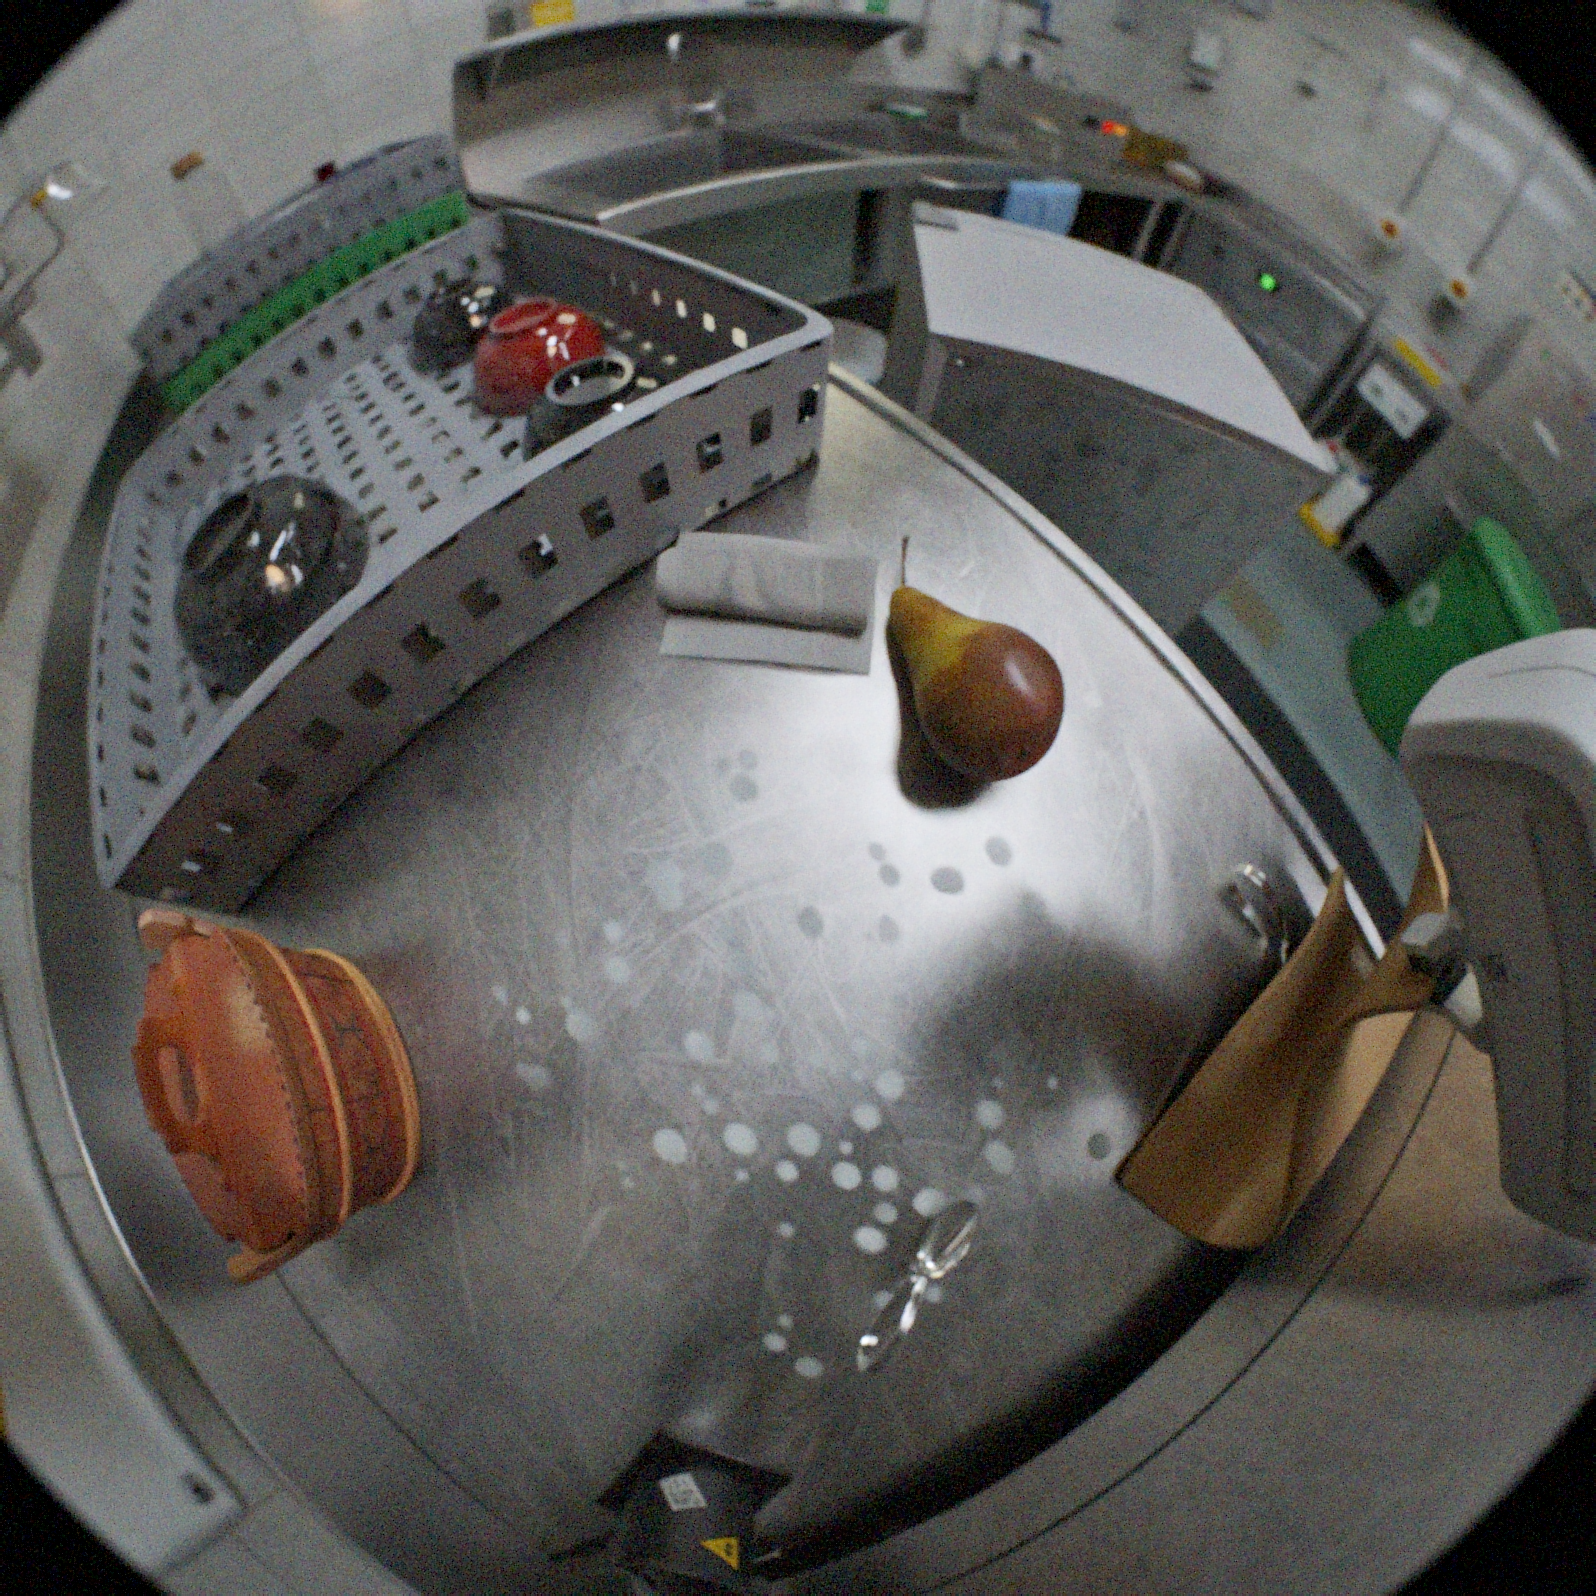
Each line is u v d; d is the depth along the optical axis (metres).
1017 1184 0.213
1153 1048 0.232
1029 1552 0.075
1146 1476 0.086
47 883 0.162
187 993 0.144
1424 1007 0.112
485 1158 0.215
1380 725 1.182
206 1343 0.092
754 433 0.298
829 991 0.244
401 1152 0.202
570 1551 0.116
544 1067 0.231
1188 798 0.272
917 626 0.264
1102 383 0.401
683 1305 0.195
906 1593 0.073
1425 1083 0.148
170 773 0.242
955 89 0.906
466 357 0.378
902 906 0.256
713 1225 0.209
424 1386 0.161
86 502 0.278
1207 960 0.244
